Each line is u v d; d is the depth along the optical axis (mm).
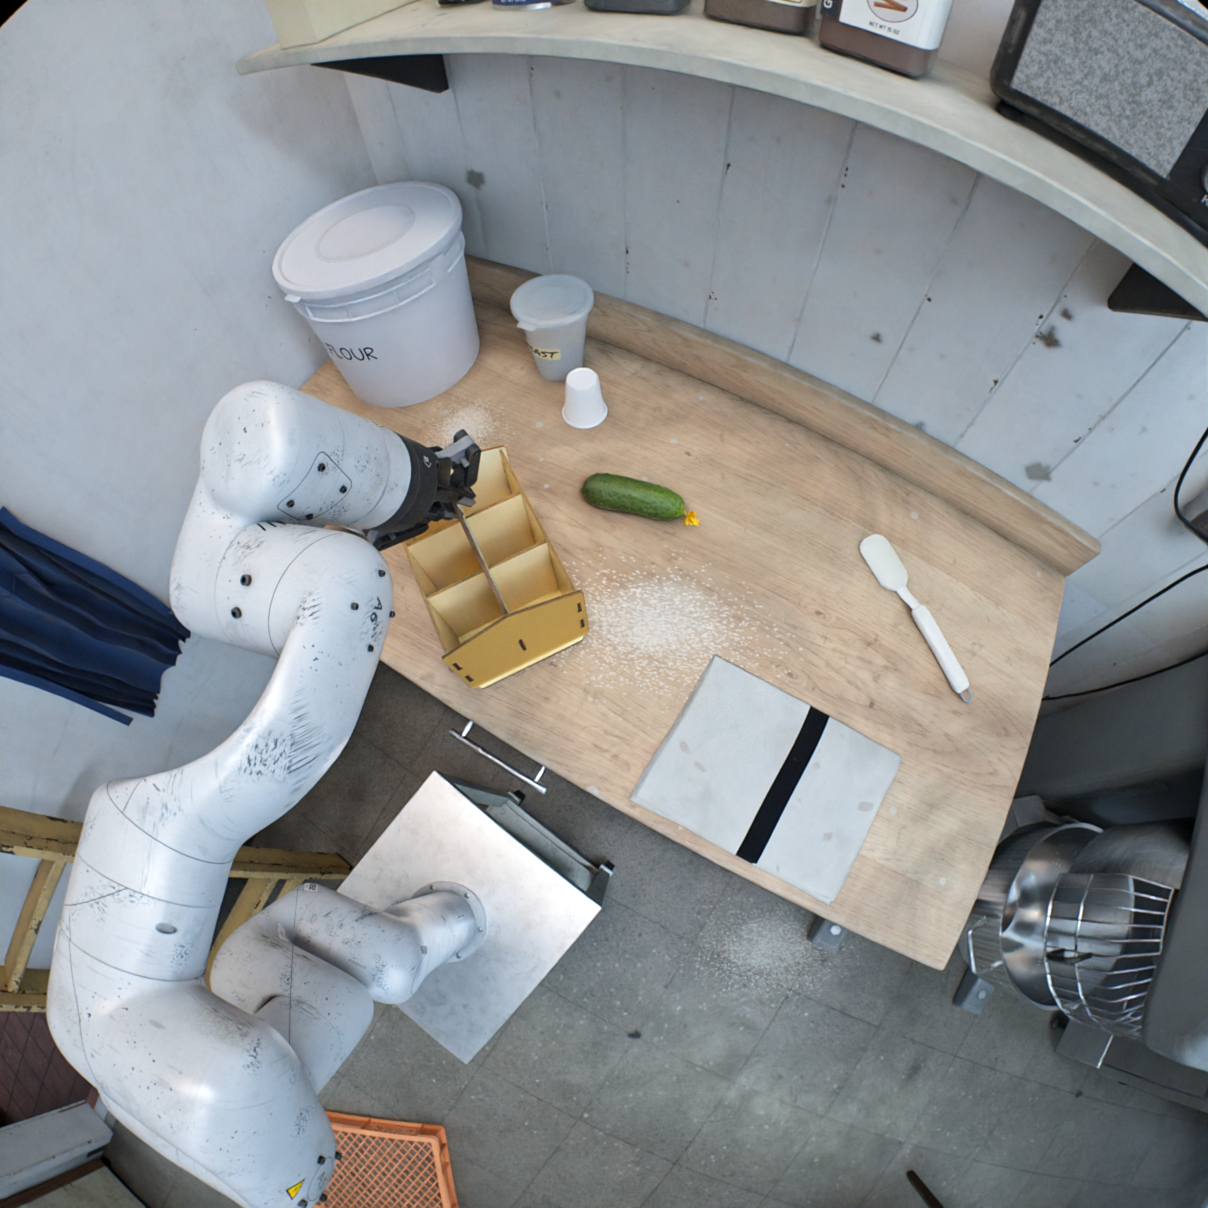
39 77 245
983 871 616
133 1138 1037
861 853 636
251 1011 371
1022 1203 948
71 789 779
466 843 812
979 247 473
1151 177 216
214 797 214
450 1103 1201
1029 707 690
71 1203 688
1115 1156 947
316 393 908
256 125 551
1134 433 519
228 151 543
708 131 521
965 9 262
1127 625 770
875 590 756
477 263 891
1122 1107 1024
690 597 756
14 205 324
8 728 614
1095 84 190
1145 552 638
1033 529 732
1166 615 690
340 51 351
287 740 231
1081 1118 1041
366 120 686
